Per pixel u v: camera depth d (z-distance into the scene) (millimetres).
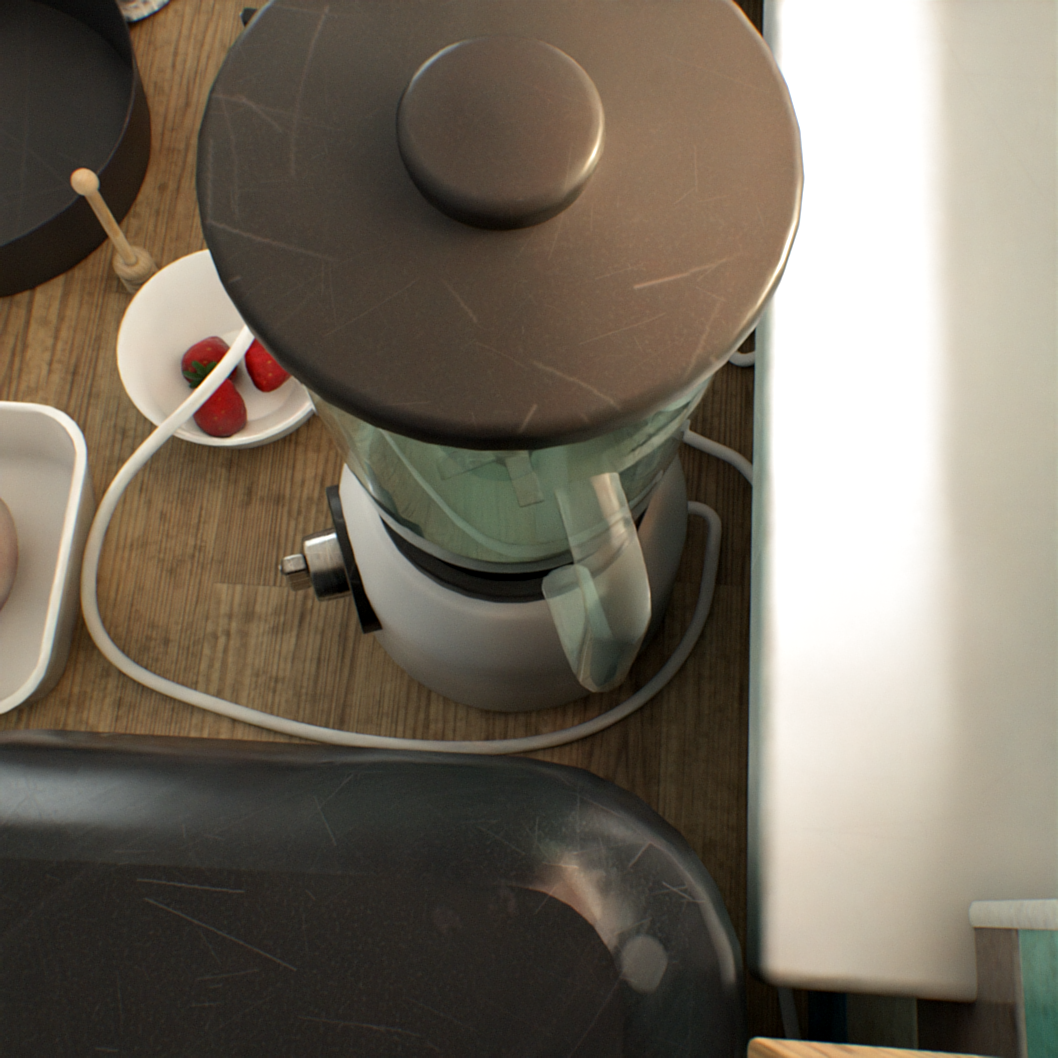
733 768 662
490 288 310
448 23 331
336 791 362
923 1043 446
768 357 460
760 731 422
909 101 489
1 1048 332
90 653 674
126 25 716
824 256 469
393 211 315
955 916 402
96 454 706
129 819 354
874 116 487
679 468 587
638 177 319
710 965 352
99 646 663
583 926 342
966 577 434
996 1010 380
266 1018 334
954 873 406
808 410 451
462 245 312
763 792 414
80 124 763
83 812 355
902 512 441
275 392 710
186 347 712
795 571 434
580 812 362
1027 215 475
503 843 353
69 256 724
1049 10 501
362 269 311
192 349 691
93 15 768
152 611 681
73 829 351
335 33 331
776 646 427
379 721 666
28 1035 333
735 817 655
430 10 333
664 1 336
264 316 308
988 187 478
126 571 687
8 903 342
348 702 669
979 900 404
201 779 363
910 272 468
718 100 327
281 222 315
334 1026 334
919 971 397
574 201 314
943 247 471
